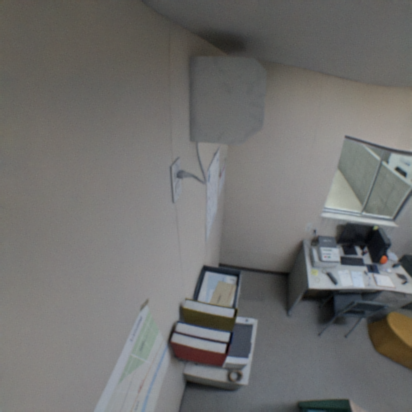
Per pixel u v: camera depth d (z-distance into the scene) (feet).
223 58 1.730
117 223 1.135
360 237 6.276
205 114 2.097
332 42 1.392
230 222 7.832
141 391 1.517
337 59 2.060
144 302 1.591
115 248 1.134
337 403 3.114
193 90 1.979
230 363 3.553
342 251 6.771
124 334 1.242
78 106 0.677
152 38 1.055
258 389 4.692
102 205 0.977
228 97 1.947
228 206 7.464
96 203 0.926
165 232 1.956
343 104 4.640
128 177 1.193
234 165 6.571
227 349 2.463
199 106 2.062
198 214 3.351
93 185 0.887
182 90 1.812
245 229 7.854
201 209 3.538
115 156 1.028
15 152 0.444
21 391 0.533
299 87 4.801
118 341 1.147
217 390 4.714
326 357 5.299
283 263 8.412
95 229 0.936
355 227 6.103
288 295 7.775
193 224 3.093
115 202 1.092
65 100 0.596
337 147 5.388
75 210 0.781
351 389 4.628
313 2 0.815
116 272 1.156
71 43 0.537
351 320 6.319
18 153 0.454
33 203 0.540
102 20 0.634
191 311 2.788
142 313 1.559
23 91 0.433
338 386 4.664
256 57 3.960
